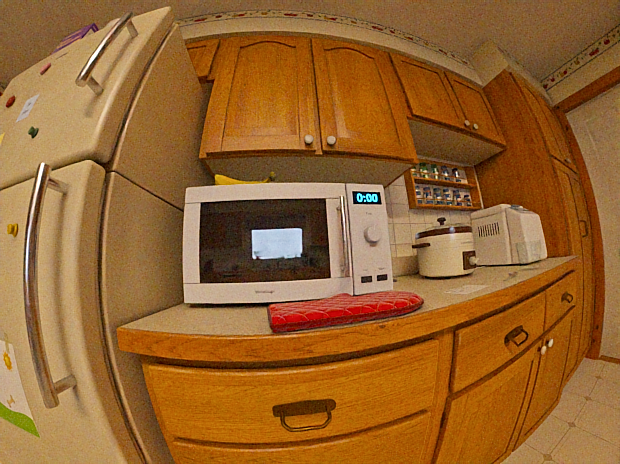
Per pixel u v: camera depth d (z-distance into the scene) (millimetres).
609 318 479
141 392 253
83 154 193
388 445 276
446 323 304
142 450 185
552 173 605
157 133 379
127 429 177
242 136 617
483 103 878
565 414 341
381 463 266
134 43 225
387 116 710
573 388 438
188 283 428
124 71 217
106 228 245
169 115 419
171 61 358
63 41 238
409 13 715
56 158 177
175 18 637
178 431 228
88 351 166
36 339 99
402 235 1000
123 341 223
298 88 667
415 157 722
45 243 161
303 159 690
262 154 633
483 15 555
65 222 173
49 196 169
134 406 219
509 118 799
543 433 338
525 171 777
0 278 121
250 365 290
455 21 676
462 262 610
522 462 278
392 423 296
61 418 115
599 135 508
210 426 241
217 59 666
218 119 605
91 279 203
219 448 236
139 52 233
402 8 690
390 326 289
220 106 613
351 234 498
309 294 464
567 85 598
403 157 693
